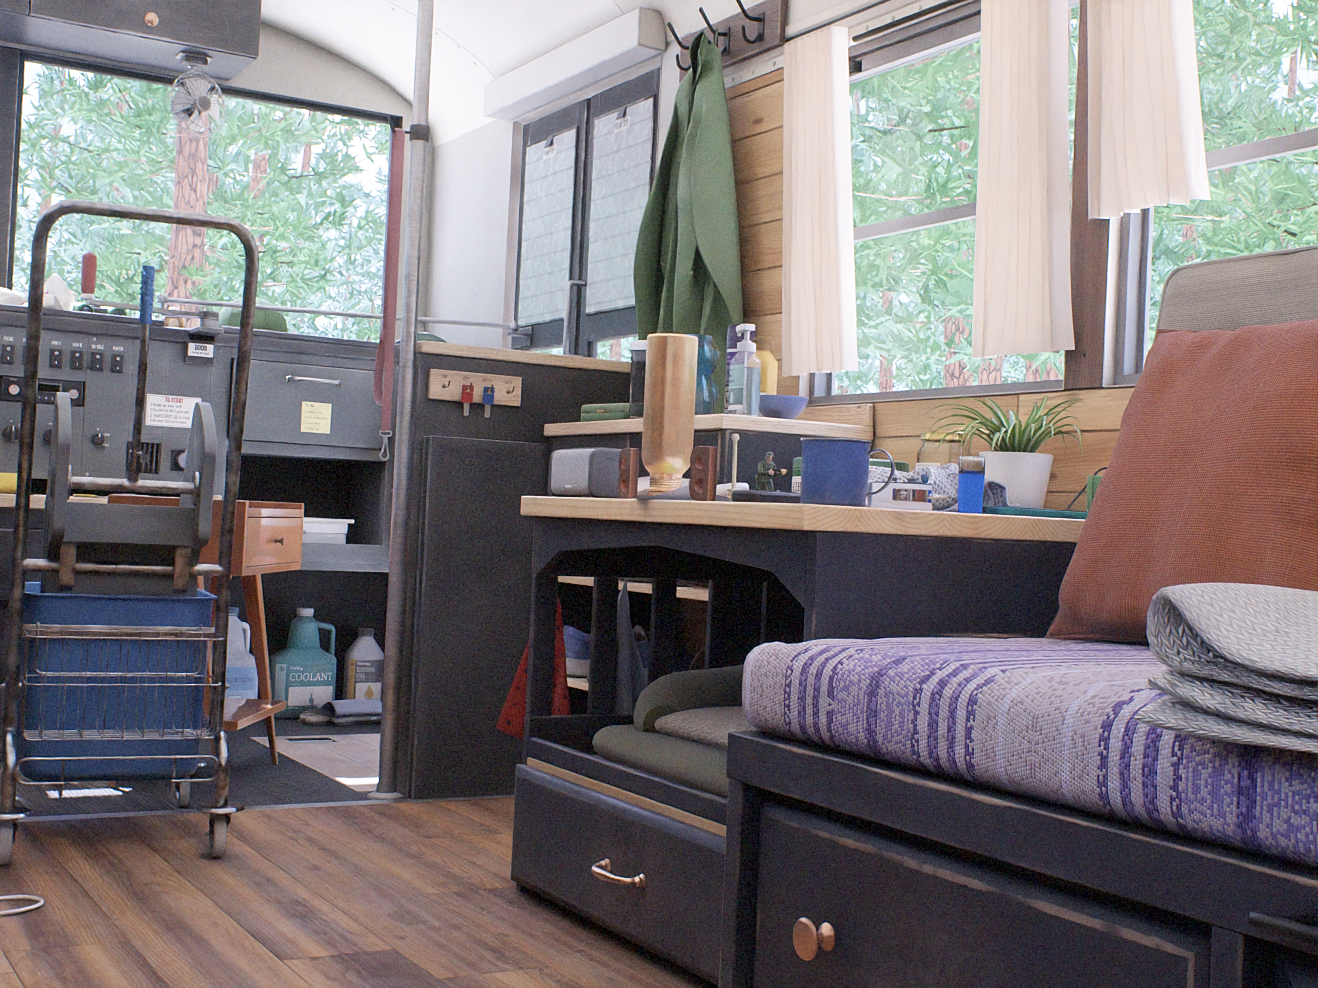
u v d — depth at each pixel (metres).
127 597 2.607
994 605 1.979
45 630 2.552
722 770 2.147
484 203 4.402
